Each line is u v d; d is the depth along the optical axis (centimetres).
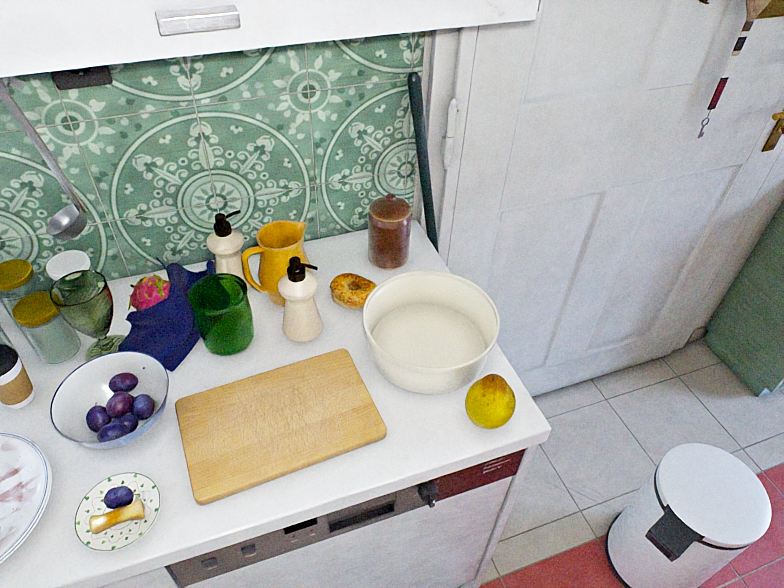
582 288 168.0
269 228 103.7
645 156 138.6
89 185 99.0
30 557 74.2
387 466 85.3
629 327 194.8
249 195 111.5
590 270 163.2
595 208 146.7
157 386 91.1
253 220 115.8
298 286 94.0
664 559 140.3
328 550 97.9
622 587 158.1
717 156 148.2
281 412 89.6
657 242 166.0
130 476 81.4
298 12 60.7
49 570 73.1
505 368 99.5
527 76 111.3
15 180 93.9
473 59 104.6
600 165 135.3
